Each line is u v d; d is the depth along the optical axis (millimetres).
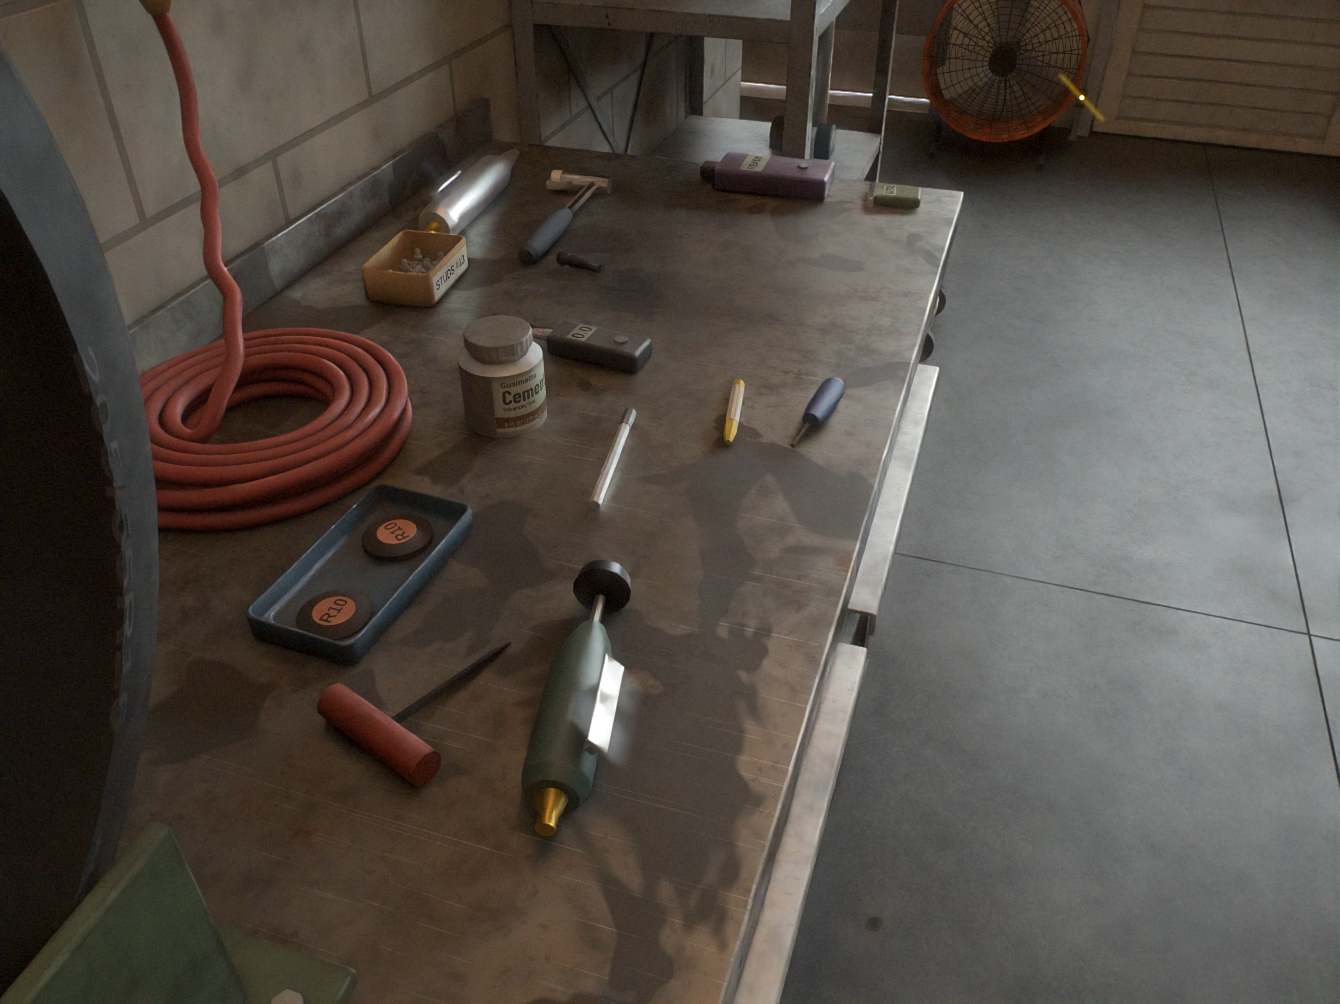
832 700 773
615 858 610
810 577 804
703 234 1317
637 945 567
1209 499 2359
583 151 1559
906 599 2099
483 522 858
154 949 451
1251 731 1828
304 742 677
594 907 585
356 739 664
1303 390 2731
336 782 652
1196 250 3426
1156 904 1565
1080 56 4244
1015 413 2642
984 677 1931
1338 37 3906
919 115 4532
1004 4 3834
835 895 1580
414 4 1356
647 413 988
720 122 2489
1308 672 1938
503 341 917
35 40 851
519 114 1693
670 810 636
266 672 726
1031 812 1696
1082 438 2553
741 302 1169
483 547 833
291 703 704
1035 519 2302
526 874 601
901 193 1388
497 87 1609
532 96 1669
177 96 1007
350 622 754
